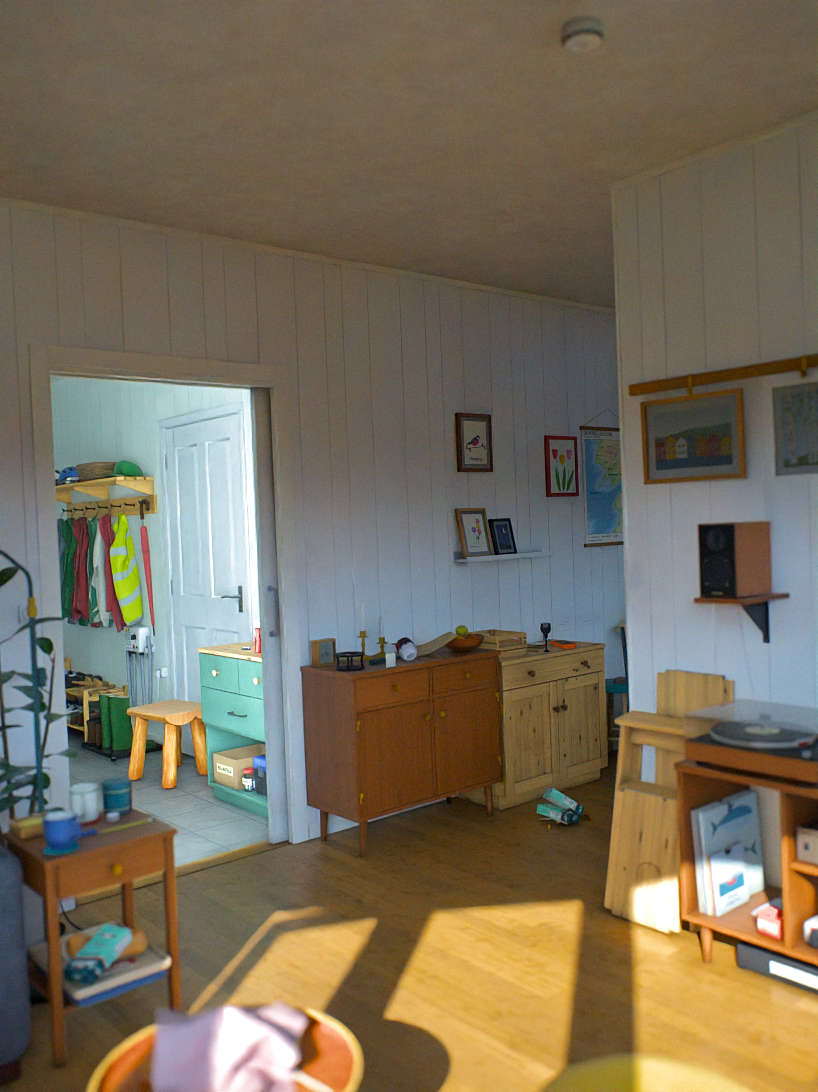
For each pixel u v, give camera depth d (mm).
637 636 3562
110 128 2886
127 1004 2835
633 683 3585
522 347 5196
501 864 3864
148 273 3799
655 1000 2736
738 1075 2357
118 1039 2640
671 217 3371
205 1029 1619
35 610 2953
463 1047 2531
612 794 4772
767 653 3166
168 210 3641
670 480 3390
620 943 3109
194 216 3722
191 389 5702
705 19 2385
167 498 6004
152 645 6234
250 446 5219
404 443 4650
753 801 3139
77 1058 2552
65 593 6935
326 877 3797
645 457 3464
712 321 3266
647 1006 2705
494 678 4481
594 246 4354
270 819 4212
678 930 3137
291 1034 1717
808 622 3054
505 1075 2396
